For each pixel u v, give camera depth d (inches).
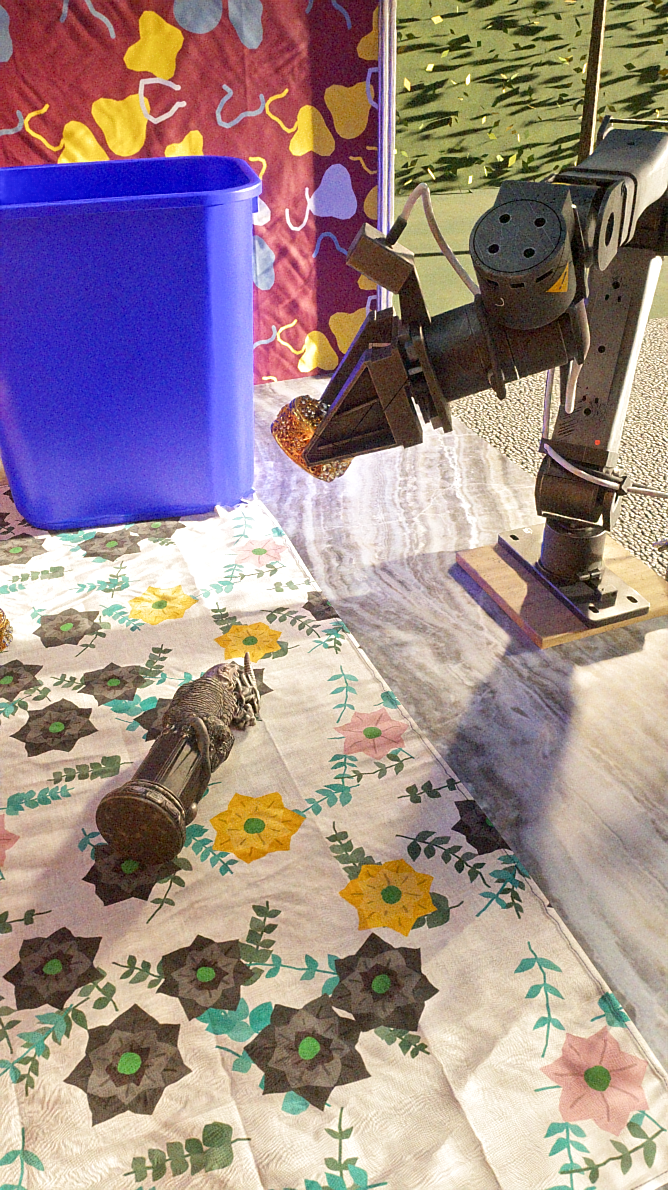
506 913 25.67
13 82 45.84
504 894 26.21
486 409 135.61
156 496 43.77
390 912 25.76
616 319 33.97
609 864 27.07
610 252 26.59
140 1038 22.69
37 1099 21.39
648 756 30.81
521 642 36.21
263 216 54.16
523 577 39.18
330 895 26.28
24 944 24.99
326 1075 21.86
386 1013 23.20
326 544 42.67
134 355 39.54
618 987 23.71
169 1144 20.53
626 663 35.01
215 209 36.79
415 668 34.95
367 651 35.87
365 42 51.16
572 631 35.93
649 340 160.92
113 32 46.35
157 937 25.16
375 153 54.67
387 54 51.22
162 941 25.05
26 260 36.31
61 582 40.22
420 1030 22.77
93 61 46.70
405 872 26.93
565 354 24.91
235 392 41.94
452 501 45.98
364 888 26.45
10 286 36.76
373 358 24.23
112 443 41.71
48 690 34.08
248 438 44.14
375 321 27.12
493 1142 20.45
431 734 31.90
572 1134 20.57
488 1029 22.78
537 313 23.03
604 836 27.97
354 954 24.65
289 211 54.58
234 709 31.57
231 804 29.26
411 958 24.52
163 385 40.61
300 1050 22.40
